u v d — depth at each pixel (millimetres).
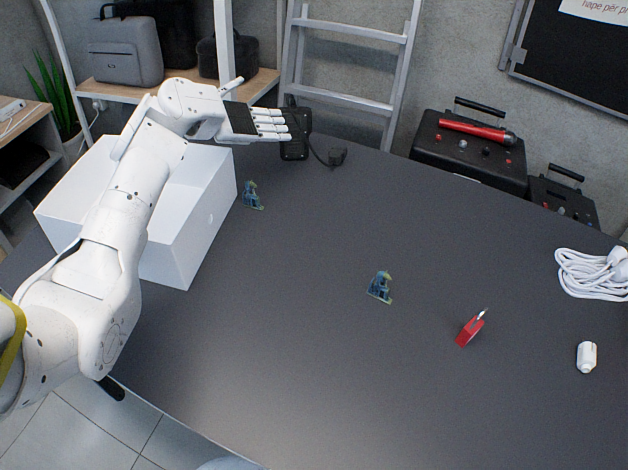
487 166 945
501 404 517
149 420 1133
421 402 524
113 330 382
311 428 497
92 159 735
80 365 338
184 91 538
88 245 424
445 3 980
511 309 634
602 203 1193
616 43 814
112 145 771
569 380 536
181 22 1215
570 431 477
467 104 1093
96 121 2022
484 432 488
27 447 1002
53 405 1115
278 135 738
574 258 703
